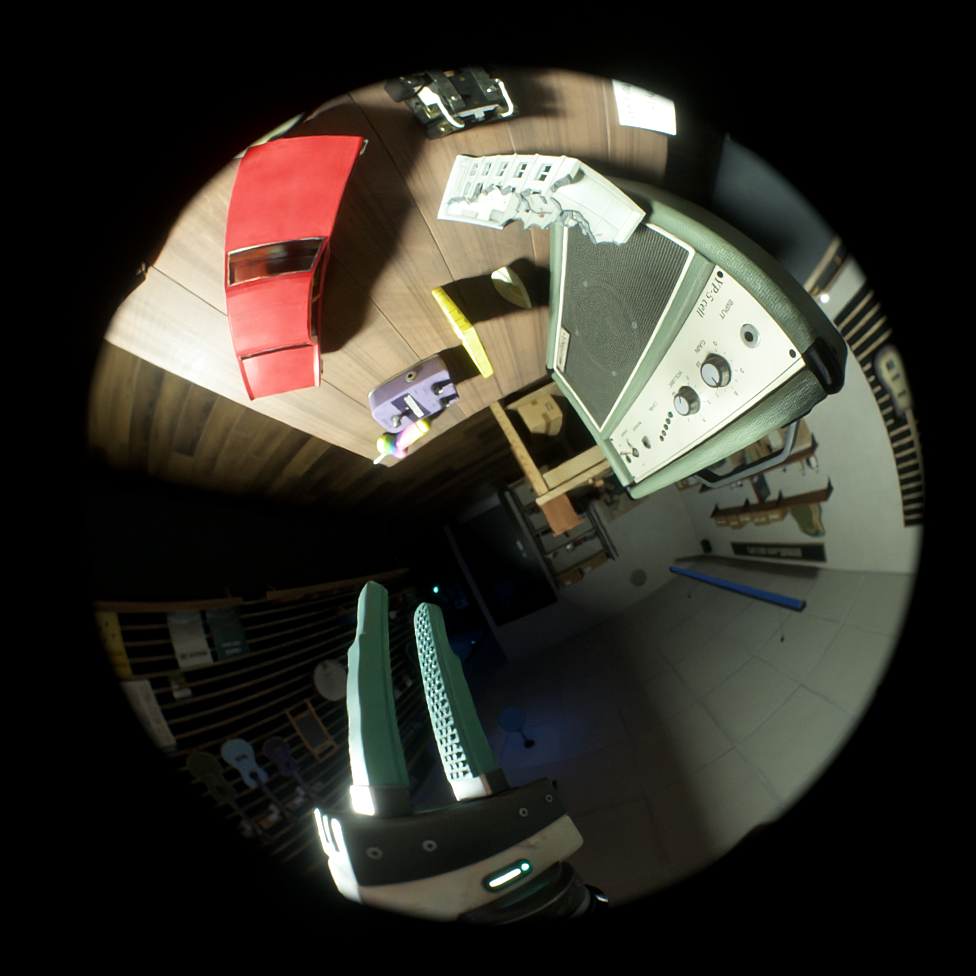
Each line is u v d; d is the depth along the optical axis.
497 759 1.388
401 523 3.362
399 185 0.069
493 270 0.195
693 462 0.171
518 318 0.281
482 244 0.159
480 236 0.149
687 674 1.344
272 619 0.933
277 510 1.356
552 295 0.231
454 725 0.067
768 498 1.508
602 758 0.990
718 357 0.103
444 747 0.062
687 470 0.184
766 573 1.564
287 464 1.142
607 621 3.449
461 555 4.229
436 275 0.177
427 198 0.091
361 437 0.356
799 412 0.055
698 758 0.509
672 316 0.114
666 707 1.153
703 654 1.420
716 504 2.535
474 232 0.142
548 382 1.817
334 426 0.298
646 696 1.429
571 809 0.600
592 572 3.709
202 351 0.076
